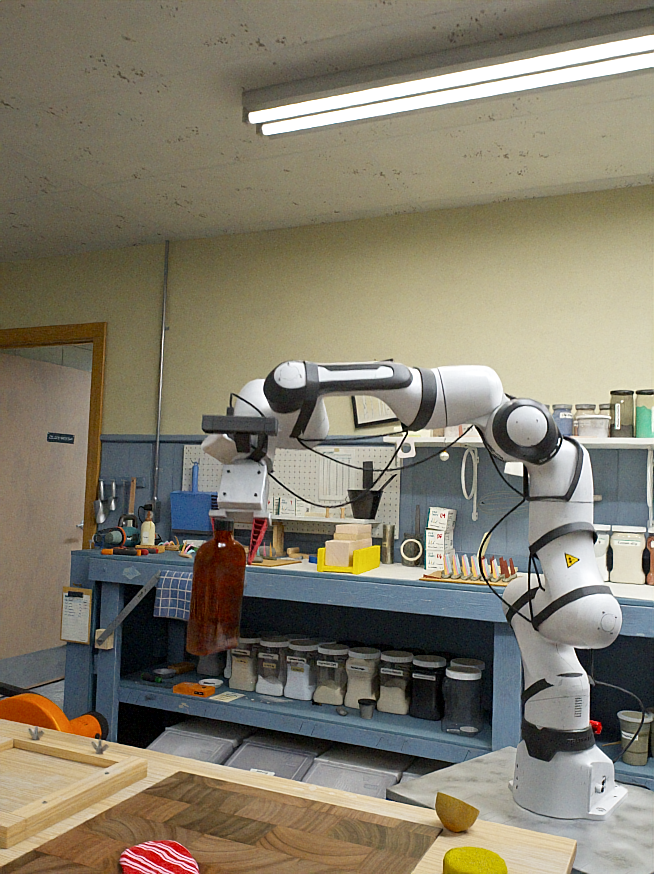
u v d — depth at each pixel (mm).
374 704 2841
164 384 3862
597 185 3013
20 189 3264
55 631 4990
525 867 935
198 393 3775
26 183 3195
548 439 1321
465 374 1392
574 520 1351
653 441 2608
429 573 2887
